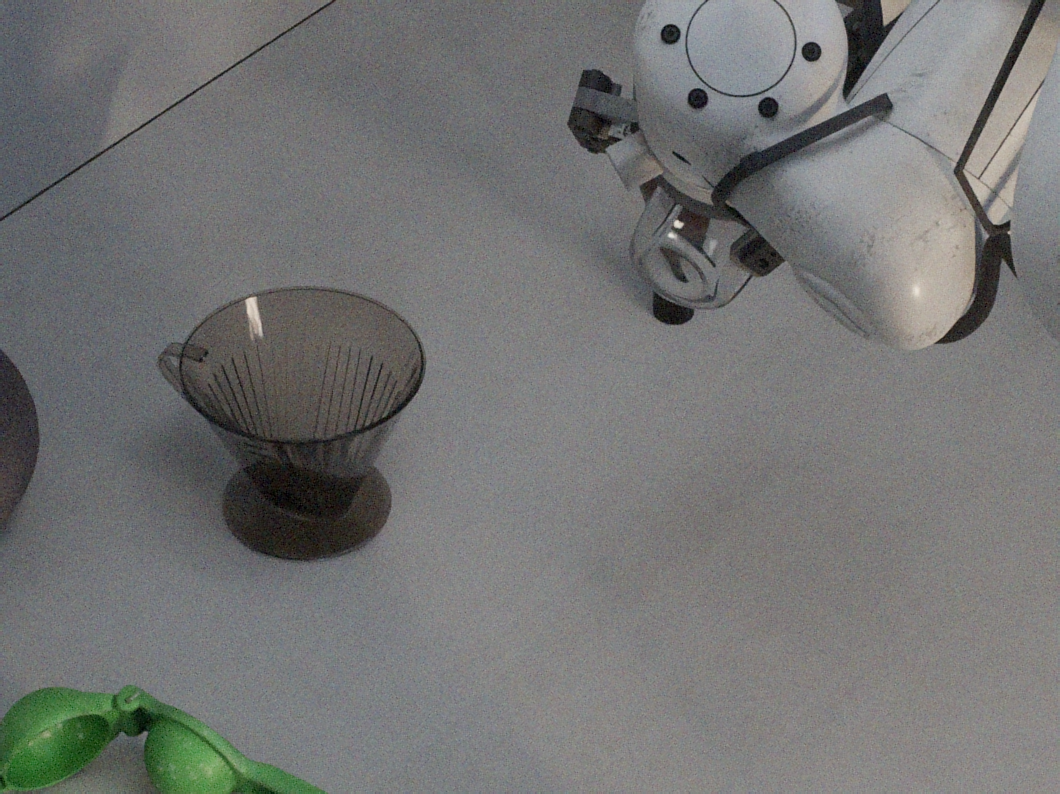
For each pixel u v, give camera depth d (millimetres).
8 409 1353
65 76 1622
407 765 1269
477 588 1371
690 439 1474
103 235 1614
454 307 1566
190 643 1331
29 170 1630
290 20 1814
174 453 1450
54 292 1566
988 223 822
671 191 986
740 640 1346
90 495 1420
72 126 1649
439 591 1368
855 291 835
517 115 1738
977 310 850
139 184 1660
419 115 1734
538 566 1386
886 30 1109
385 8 1845
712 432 1480
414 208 1648
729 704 1309
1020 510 1434
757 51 834
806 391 1512
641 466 1454
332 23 1826
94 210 1635
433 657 1329
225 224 1627
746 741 1289
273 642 1334
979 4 832
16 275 1578
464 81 1770
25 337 1530
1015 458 1470
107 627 1338
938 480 1452
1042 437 1485
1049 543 1413
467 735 1286
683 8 837
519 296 1577
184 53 1722
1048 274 700
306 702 1301
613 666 1328
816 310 1575
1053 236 694
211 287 1574
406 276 1590
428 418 1482
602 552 1396
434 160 1692
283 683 1311
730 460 1461
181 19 1704
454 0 1857
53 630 1335
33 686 1303
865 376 1525
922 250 826
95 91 1655
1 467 1341
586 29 1830
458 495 1430
